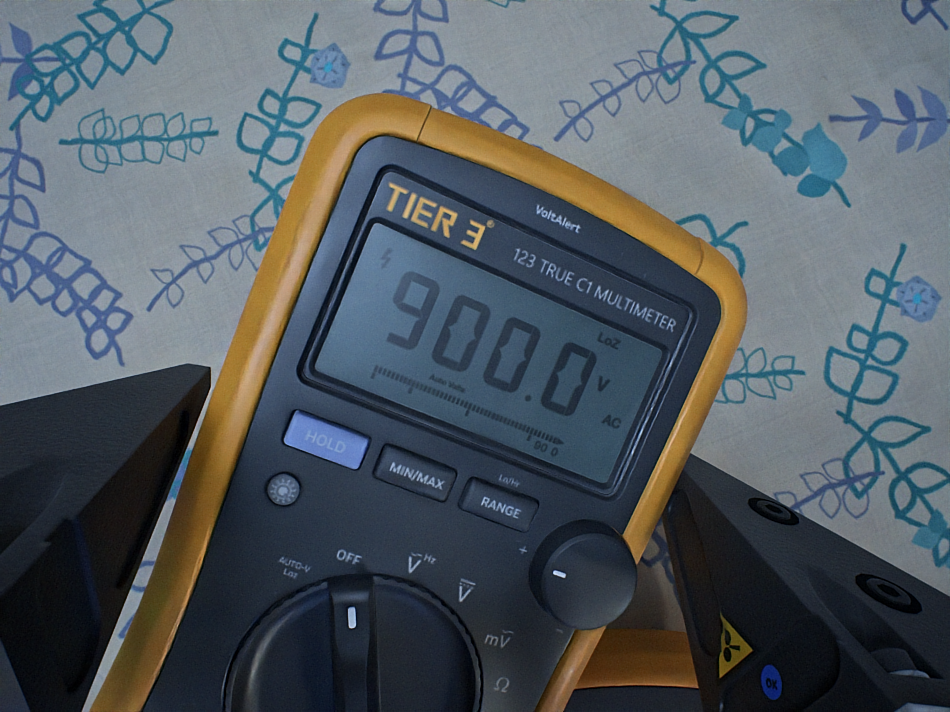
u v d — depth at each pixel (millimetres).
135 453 83
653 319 111
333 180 99
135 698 102
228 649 104
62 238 235
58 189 236
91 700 225
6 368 232
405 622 111
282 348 101
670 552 116
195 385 107
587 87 234
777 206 230
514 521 108
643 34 235
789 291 228
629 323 111
